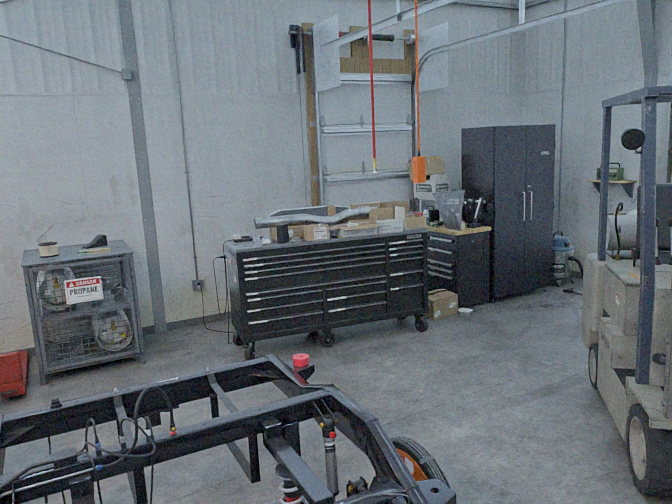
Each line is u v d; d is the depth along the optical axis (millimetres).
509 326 5524
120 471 2014
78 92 5193
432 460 2280
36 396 4409
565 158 7201
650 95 2835
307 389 2623
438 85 6413
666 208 3676
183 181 5765
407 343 5189
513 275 6353
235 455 2584
